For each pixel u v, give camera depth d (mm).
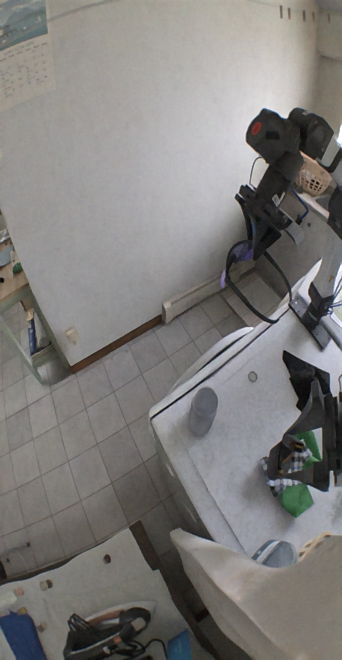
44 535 983
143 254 1431
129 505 1164
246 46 835
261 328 690
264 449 483
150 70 760
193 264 1776
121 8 500
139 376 1671
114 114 822
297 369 600
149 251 1445
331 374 584
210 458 480
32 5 314
